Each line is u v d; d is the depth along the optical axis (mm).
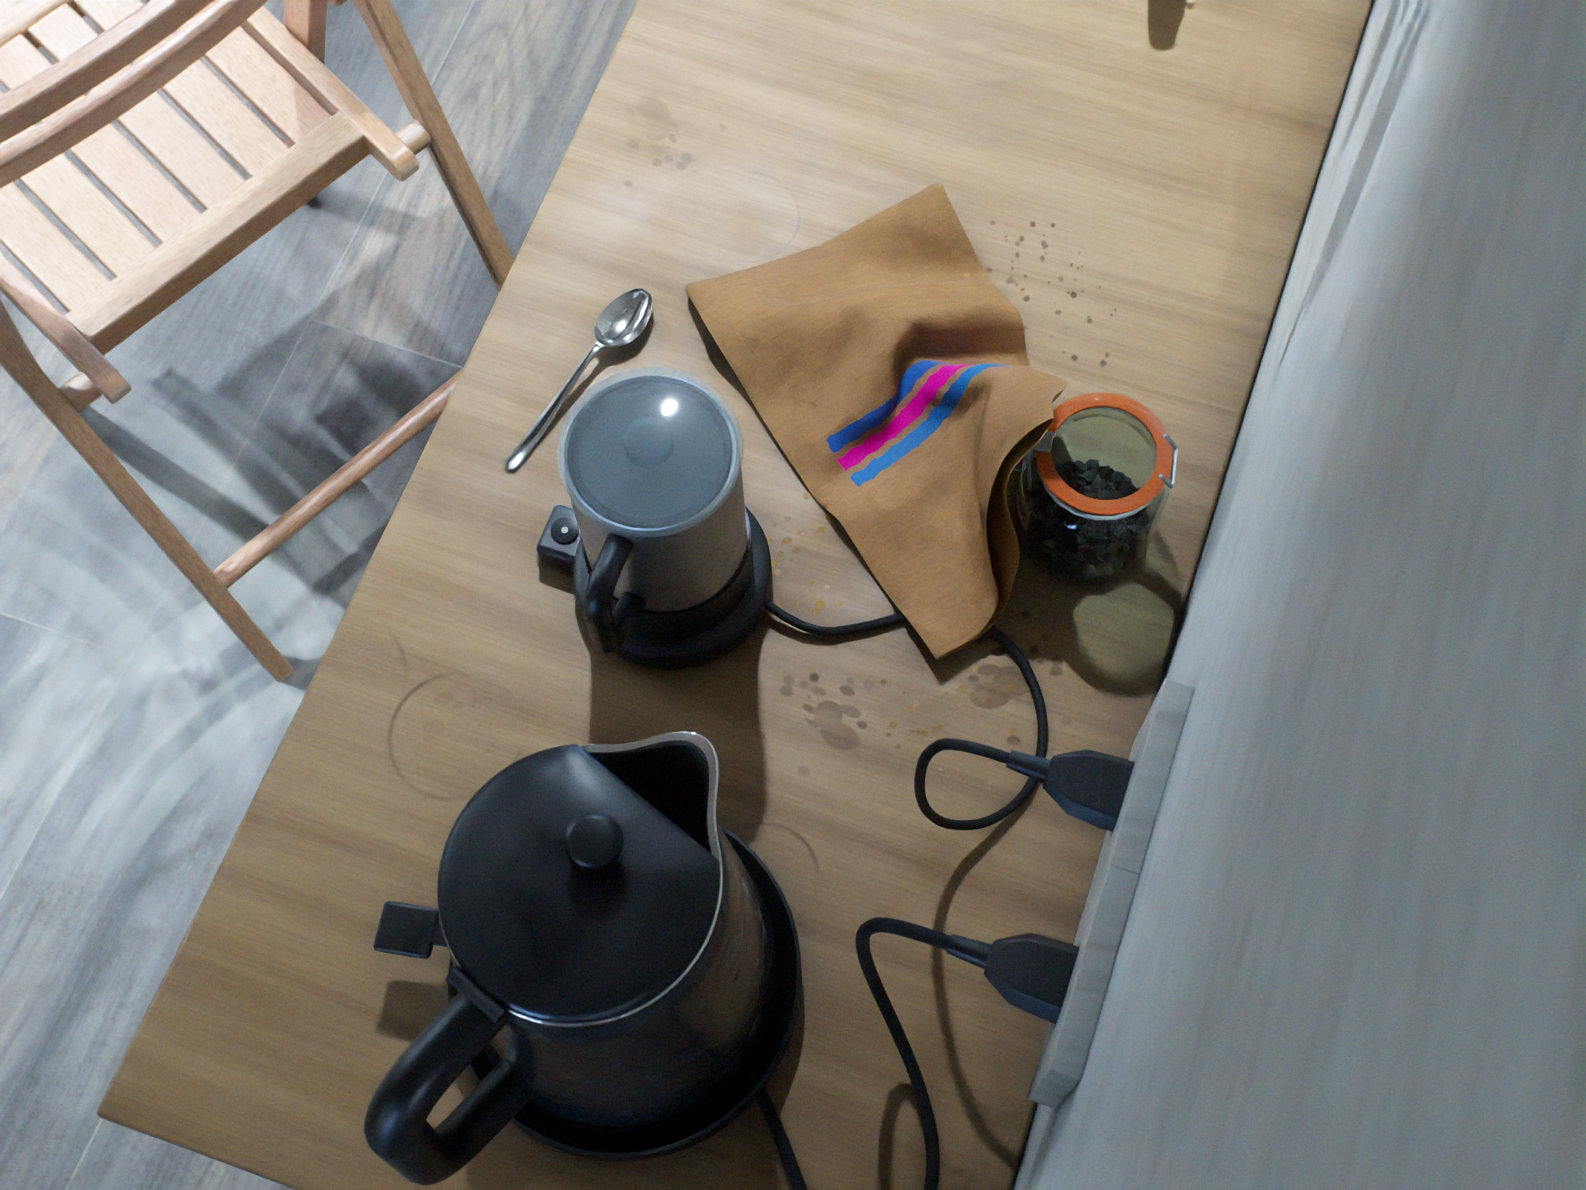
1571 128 359
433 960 979
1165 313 1122
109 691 1998
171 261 1677
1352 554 458
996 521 1023
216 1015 970
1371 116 891
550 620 1051
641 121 1179
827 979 973
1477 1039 223
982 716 1027
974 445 1070
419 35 2320
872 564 1057
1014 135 1172
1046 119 1176
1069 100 1181
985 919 984
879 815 1006
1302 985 342
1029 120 1176
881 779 1014
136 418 2122
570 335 1121
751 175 1163
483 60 2305
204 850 1931
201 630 2023
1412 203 588
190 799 1952
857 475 1082
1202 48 1195
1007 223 1148
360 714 1031
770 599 1055
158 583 2045
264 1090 956
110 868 1925
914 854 997
